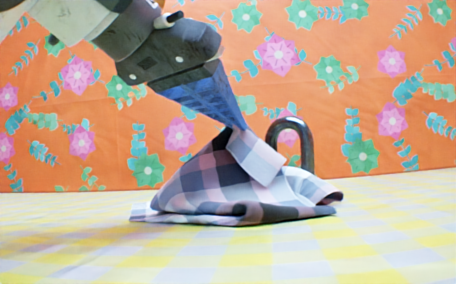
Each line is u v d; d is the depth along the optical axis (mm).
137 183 836
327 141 794
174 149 830
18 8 209
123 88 849
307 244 241
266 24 818
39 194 821
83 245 272
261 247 244
